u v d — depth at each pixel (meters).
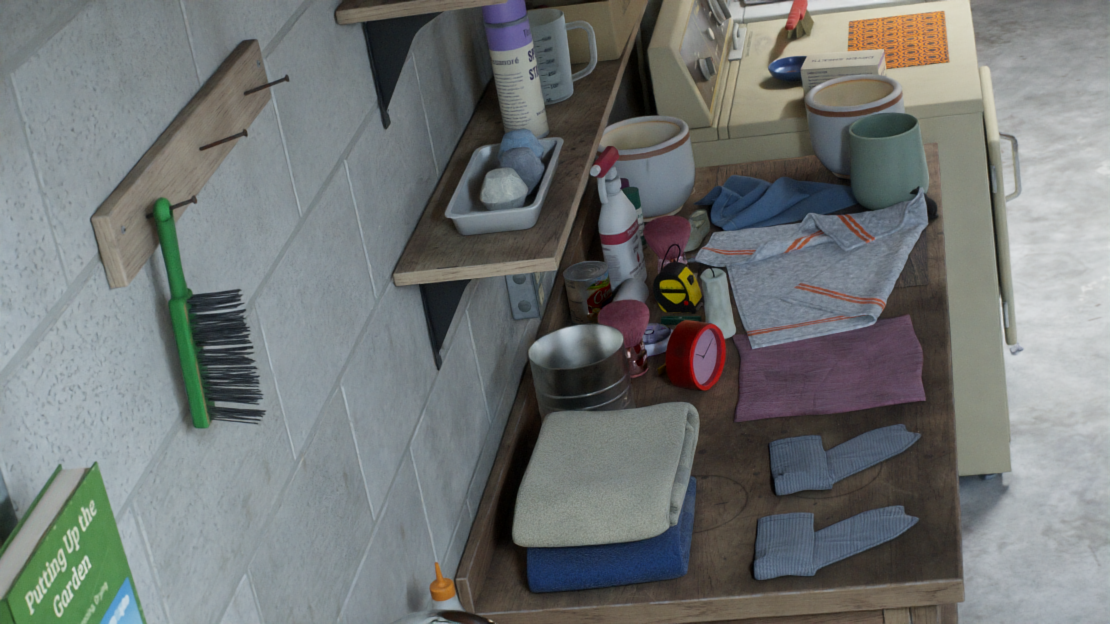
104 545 1.500
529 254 2.670
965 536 4.387
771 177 4.125
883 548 2.827
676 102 4.280
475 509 3.011
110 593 1.502
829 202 3.924
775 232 3.847
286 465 2.229
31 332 1.652
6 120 1.642
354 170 2.580
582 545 2.836
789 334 3.459
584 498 2.856
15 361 1.625
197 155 1.998
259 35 2.272
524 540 2.847
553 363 3.268
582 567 2.849
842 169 4.010
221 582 2.007
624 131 4.101
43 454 1.651
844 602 2.764
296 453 2.267
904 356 3.321
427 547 2.739
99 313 1.786
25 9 1.694
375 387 2.581
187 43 2.054
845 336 3.424
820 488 2.987
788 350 3.417
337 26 2.565
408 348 2.745
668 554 2.830
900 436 3.081
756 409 3.249
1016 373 5.002
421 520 2.724
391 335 2.673
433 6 2.526
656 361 3.476
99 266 1.796
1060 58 6.959
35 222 1.678
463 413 2.998
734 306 3.617
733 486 3.055
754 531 2.930
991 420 4.484
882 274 3.599
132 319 1.856
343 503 2.412
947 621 3.840
